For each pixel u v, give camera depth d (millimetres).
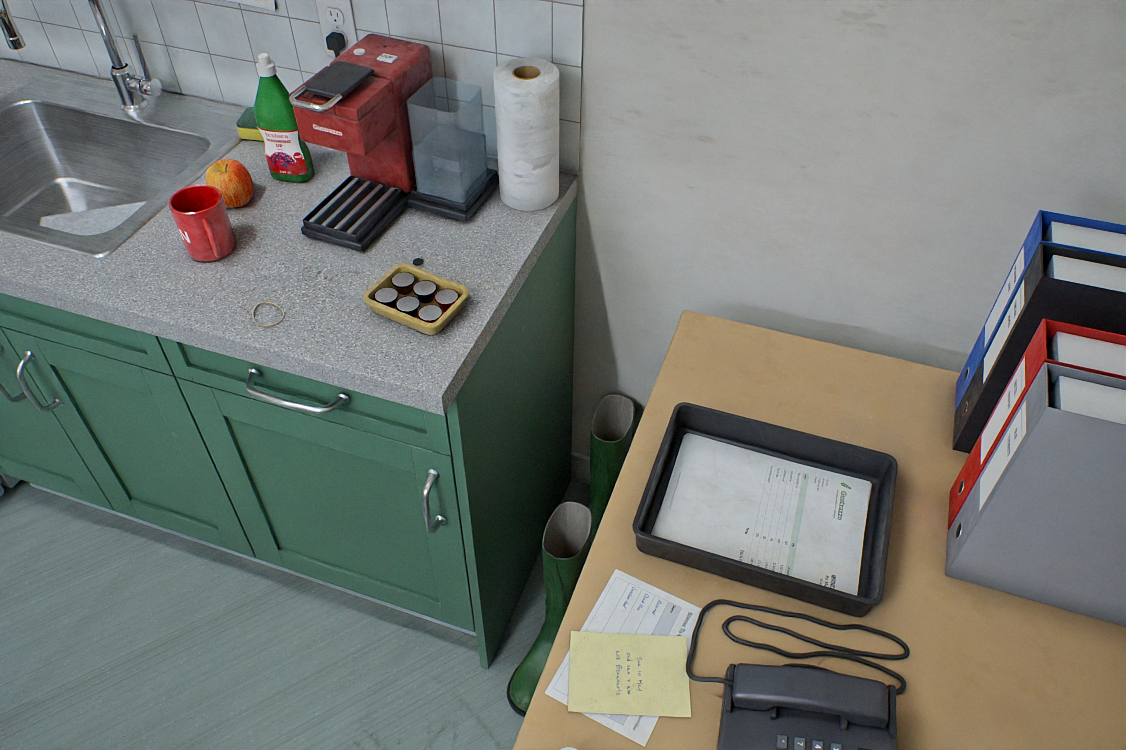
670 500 1267
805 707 990
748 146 1442
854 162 1398
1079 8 1149
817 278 1572
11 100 1757
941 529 1242
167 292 1353
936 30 1225
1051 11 1162
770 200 1496
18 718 1807
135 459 1778
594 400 2007
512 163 1441
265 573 2041
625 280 1729
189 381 1482
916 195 1401
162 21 1673
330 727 1792
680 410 1337
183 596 2000
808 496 1272
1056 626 1138
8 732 1787
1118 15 1139
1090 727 1048
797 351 1492
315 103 1306
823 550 1209
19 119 1766
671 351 1492
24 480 2037
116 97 1767
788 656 1105
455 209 1471
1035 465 1005
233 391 1455
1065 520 1047
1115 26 1149
